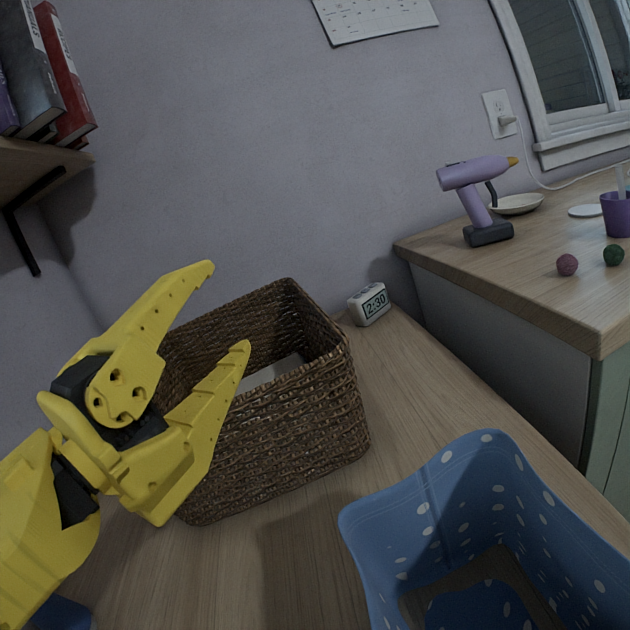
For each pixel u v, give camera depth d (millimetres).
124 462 93
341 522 176
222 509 367
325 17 572
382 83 649
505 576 207
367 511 187
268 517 359
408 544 207
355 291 819
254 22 563
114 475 90
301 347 693
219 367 170
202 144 650
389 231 777
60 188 626
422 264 651
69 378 103
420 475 187
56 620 222
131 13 507
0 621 52
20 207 563
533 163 755
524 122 712
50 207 636
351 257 788
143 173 652
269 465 354
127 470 95
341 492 357
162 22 531
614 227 375
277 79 621
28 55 295
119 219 678
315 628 226
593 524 204
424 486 193
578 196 603
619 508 441
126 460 98
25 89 314
